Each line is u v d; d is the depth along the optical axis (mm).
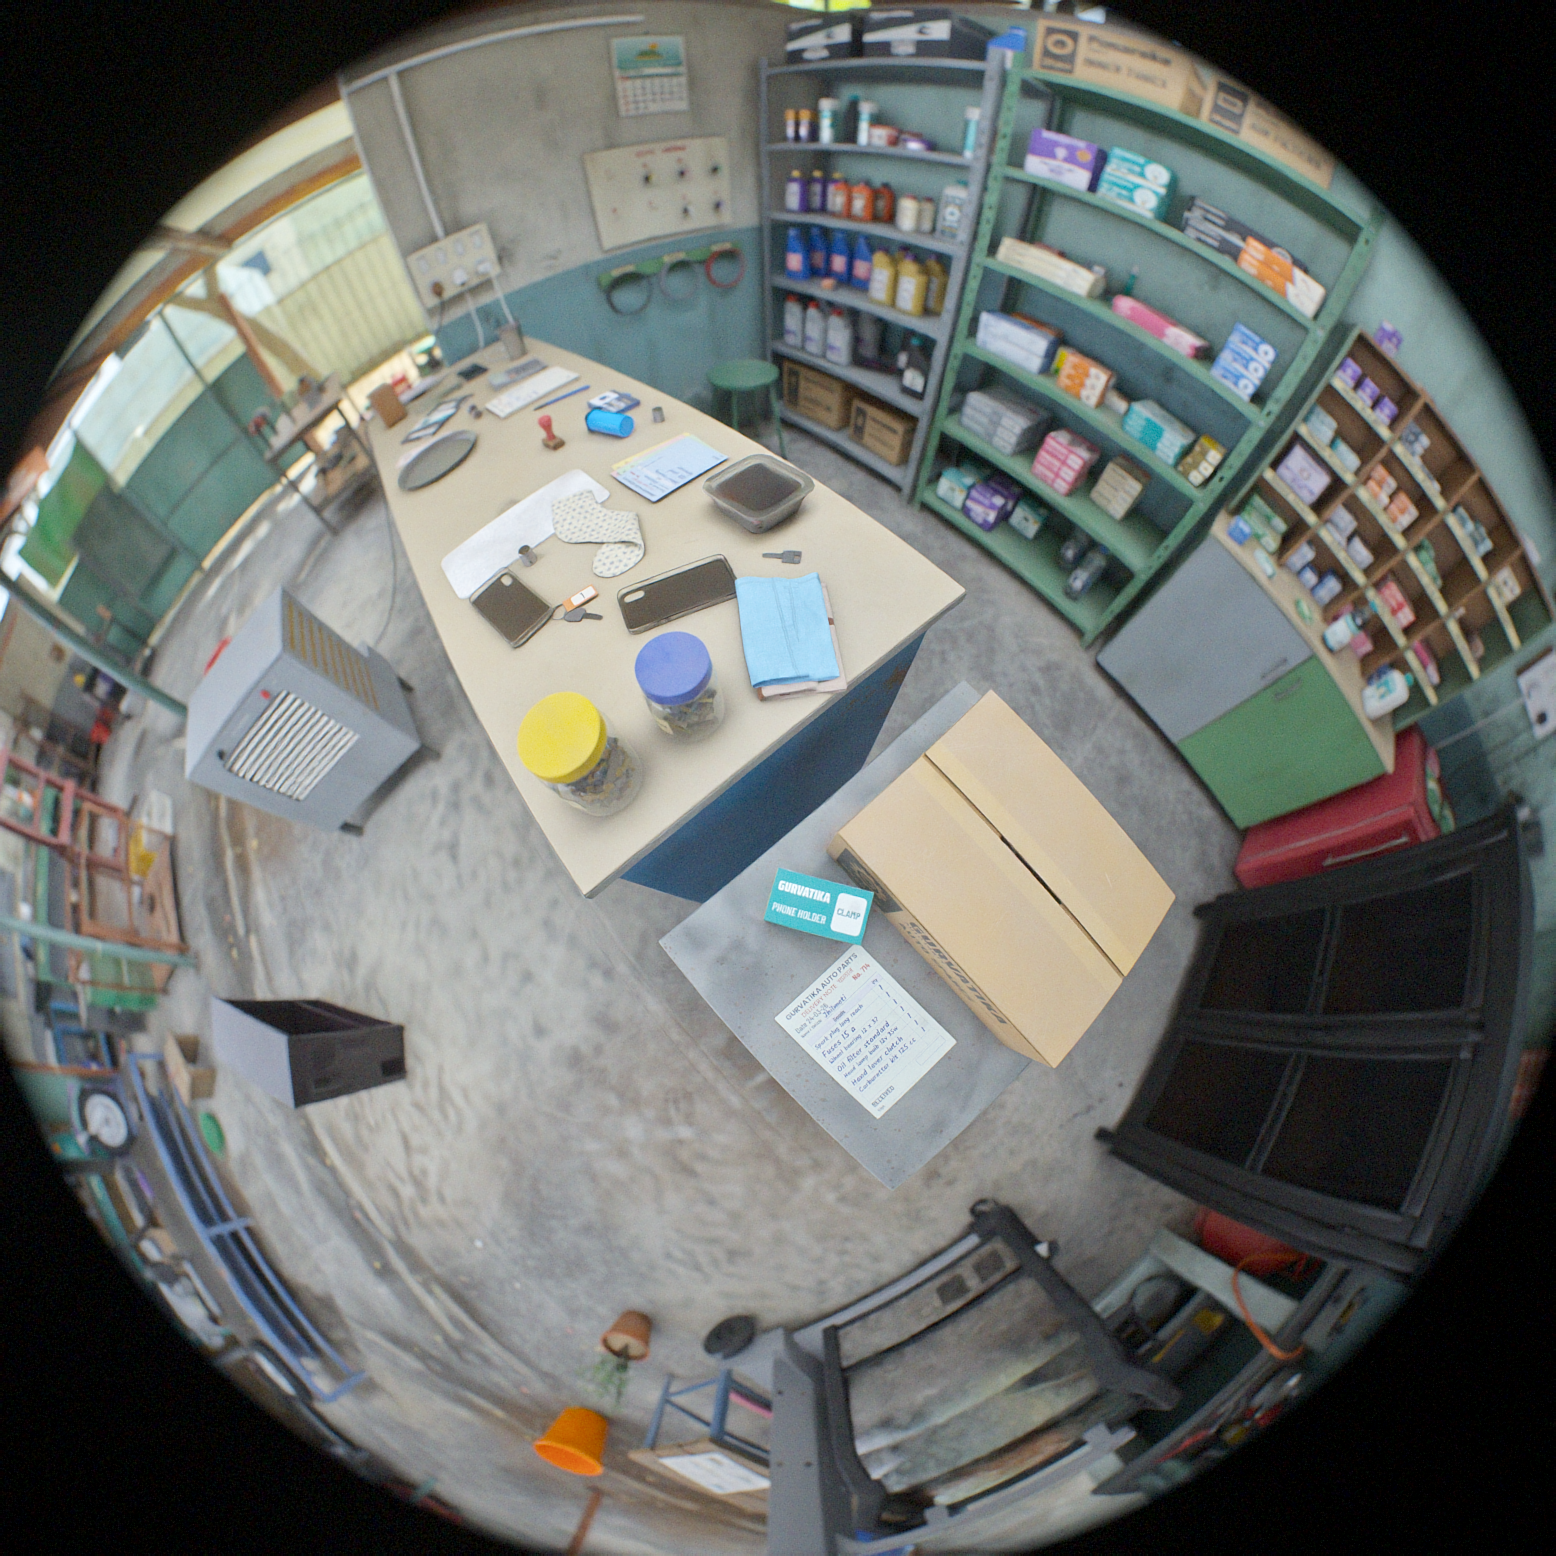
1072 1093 1063
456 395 842
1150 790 1389
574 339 1178
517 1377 582
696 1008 1192
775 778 683
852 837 471
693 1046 1156
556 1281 832
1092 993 407
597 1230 928
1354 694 663
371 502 2071
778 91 505
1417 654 488
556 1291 814
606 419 656
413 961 1205
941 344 1123
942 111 461
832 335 1433
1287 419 590
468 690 512
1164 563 1326
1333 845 785
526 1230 903
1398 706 622
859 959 547
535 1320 744
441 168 344
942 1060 501
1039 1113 1050
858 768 1177
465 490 662
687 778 472
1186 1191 556
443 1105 1043
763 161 796
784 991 537
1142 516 1260
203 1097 770
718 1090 1114
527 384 792
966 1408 282
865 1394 420
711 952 553
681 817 460
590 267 960
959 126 496
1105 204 401
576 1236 913
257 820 1355
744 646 512
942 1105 480
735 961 549
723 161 762
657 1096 1101
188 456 1333
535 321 1026
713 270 1218
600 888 445
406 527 640
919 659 1558
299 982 1134
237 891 1235
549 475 656
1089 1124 1018
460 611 558
